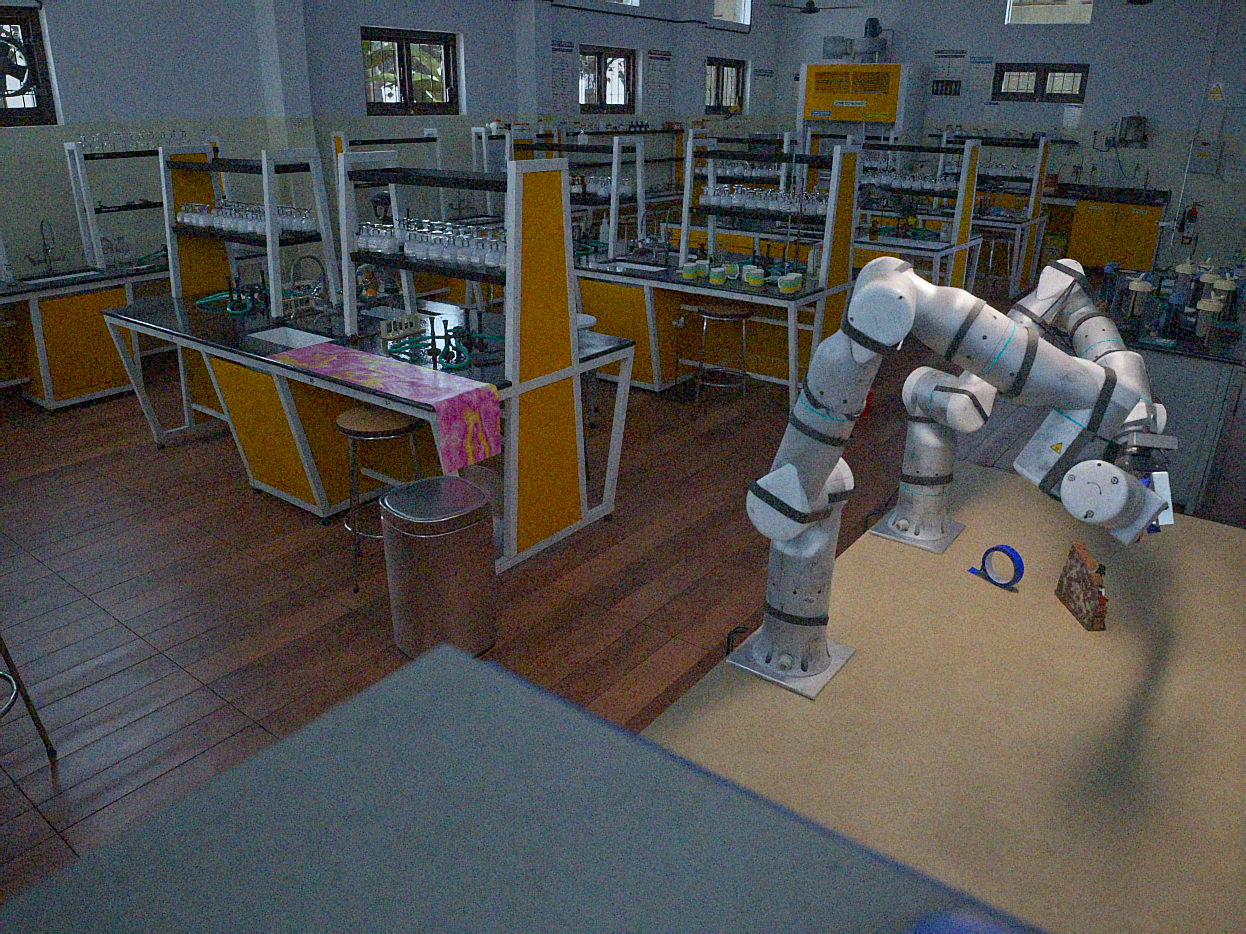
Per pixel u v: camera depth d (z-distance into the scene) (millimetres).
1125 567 2136
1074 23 10222
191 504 4133
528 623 3220
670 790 364
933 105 11496
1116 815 1369
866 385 1413
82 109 5620
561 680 2905
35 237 5584
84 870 317
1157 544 2252
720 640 3129
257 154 6692
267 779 366
